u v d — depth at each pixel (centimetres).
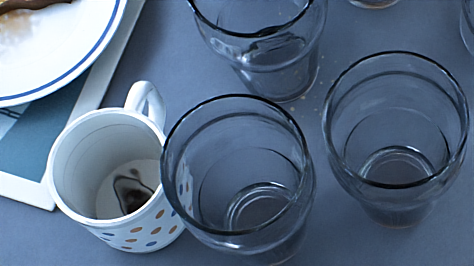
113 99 77.5
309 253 73.1
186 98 77.3
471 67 77.5
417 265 72.6
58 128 76.3
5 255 73.7
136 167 75.0
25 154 75.7
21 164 75.4
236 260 73.1
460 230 73.4
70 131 66.6
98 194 74.4
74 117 76.5
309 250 73.2
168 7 79.9
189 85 77.7
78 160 69.6
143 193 74.3
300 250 73.2
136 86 69.0
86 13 78.2
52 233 74.1
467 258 72.7
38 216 74.6
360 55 78.1
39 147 75.8
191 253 73.4
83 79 77.5
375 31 78.8
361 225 73.7
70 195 68.5
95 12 78.0
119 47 78.3
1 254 73.7
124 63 78.4
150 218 66.2
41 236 74.1
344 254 73.0
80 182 70.9
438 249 73.0
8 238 74.1
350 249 73.2
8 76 76.6
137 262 73.3
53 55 77.1
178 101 77.3
